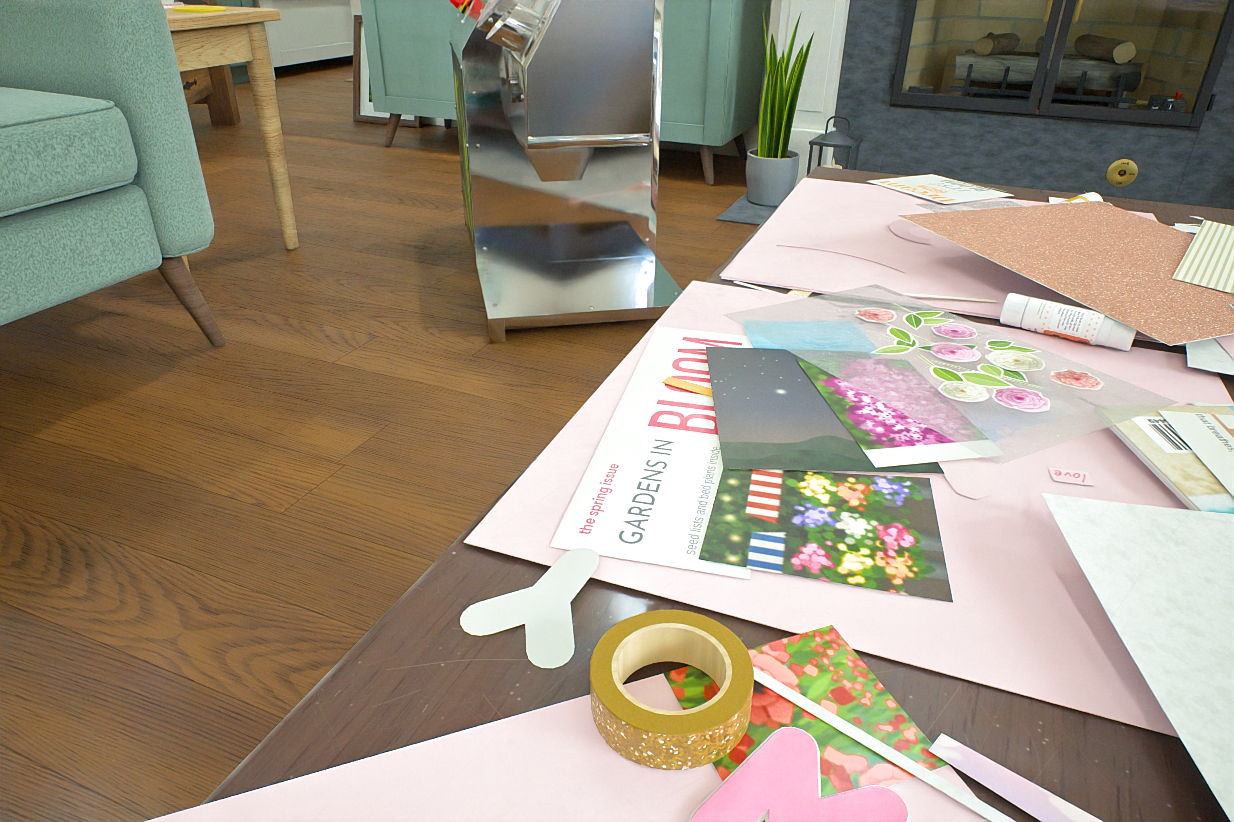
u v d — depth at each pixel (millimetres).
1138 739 244
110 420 1282
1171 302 501
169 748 766
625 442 380
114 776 739
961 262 607
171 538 1033
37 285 1189
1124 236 611
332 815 217
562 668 265
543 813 219
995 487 355
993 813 220
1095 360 467
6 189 1095
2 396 1343
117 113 1223
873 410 406
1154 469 358
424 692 255
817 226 680
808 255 616
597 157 1709
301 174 2637
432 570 305
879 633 278
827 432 388
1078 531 300
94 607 925
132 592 947
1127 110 2128
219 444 1226
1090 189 2258
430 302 1719
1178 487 343
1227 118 2073
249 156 2843
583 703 251
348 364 1463
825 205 736
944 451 375
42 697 815
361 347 1525
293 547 1021
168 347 1513
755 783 225
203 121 3371
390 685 257
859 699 253
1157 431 380
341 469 1173
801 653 269
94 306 1675
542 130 1416
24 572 974
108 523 1057
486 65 1579
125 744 769
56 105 1164
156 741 772
